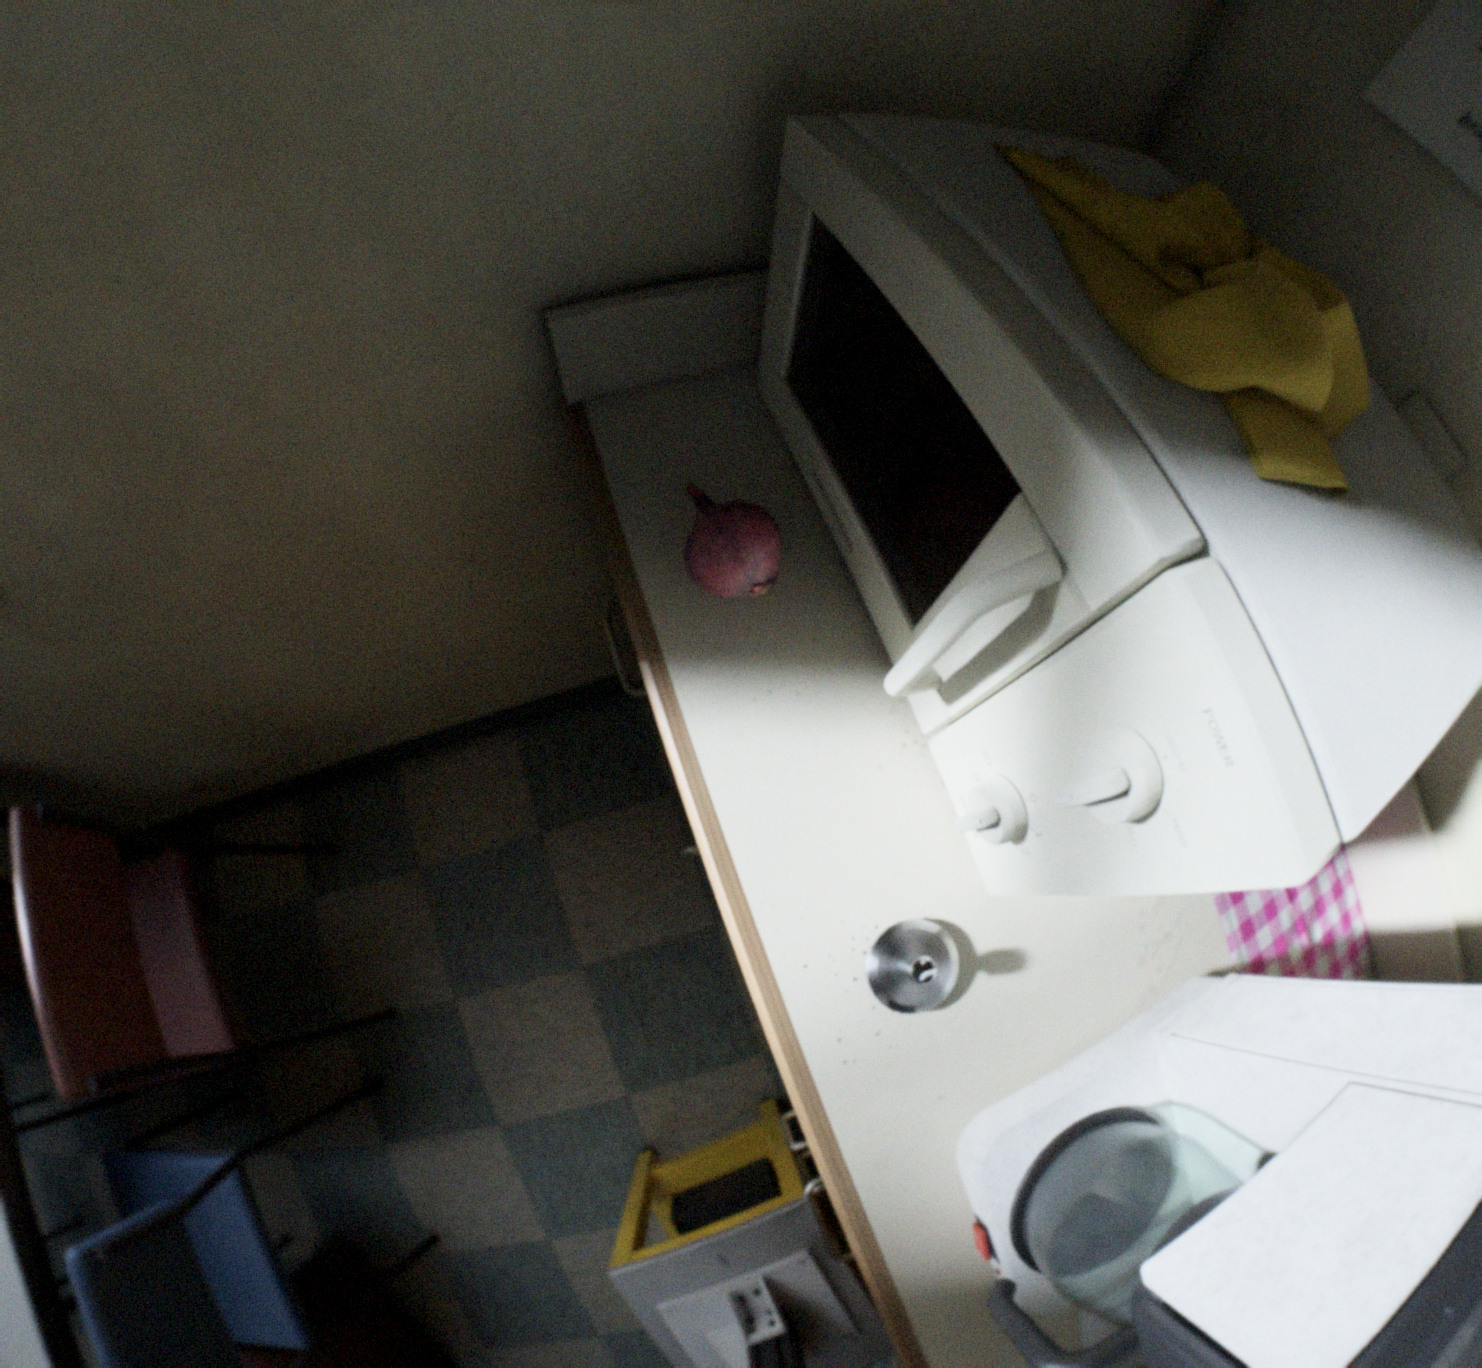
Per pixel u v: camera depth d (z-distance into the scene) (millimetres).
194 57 147
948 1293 292
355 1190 940
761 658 449
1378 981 368
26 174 138
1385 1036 170
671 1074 1109
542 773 1308
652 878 1248
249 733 903
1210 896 401
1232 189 330
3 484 287
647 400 529
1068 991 375
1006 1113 319
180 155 191
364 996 1109
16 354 218
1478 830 276
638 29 245
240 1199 562
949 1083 352
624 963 1184
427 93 240
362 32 185
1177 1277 125
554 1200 989
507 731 1335
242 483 459
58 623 456
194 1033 651
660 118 314
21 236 163
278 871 1182
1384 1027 176
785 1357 470
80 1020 393
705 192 384
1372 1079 153
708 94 304
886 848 407
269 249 285
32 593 398
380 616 765
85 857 513
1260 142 278
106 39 112
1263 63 229
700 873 1257
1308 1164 137
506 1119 1047
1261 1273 104
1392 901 357
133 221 207
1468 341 204
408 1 180
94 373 276
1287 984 277
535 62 247
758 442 517
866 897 395
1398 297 241
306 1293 673
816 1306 585
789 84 308
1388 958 358
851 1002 371
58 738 627
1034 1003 372
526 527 718
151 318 273
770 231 437
